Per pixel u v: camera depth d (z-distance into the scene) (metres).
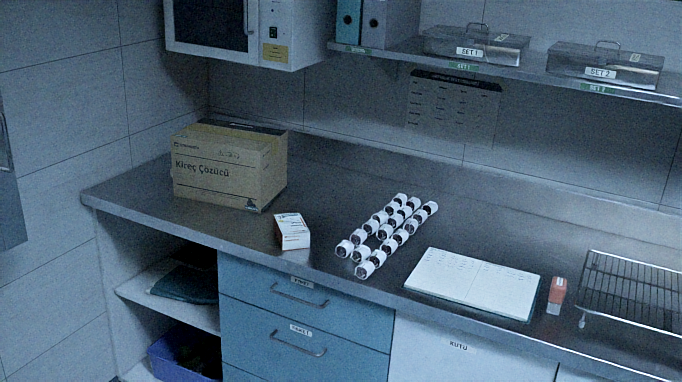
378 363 1.568
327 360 1.650
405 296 1.434
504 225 1.801
